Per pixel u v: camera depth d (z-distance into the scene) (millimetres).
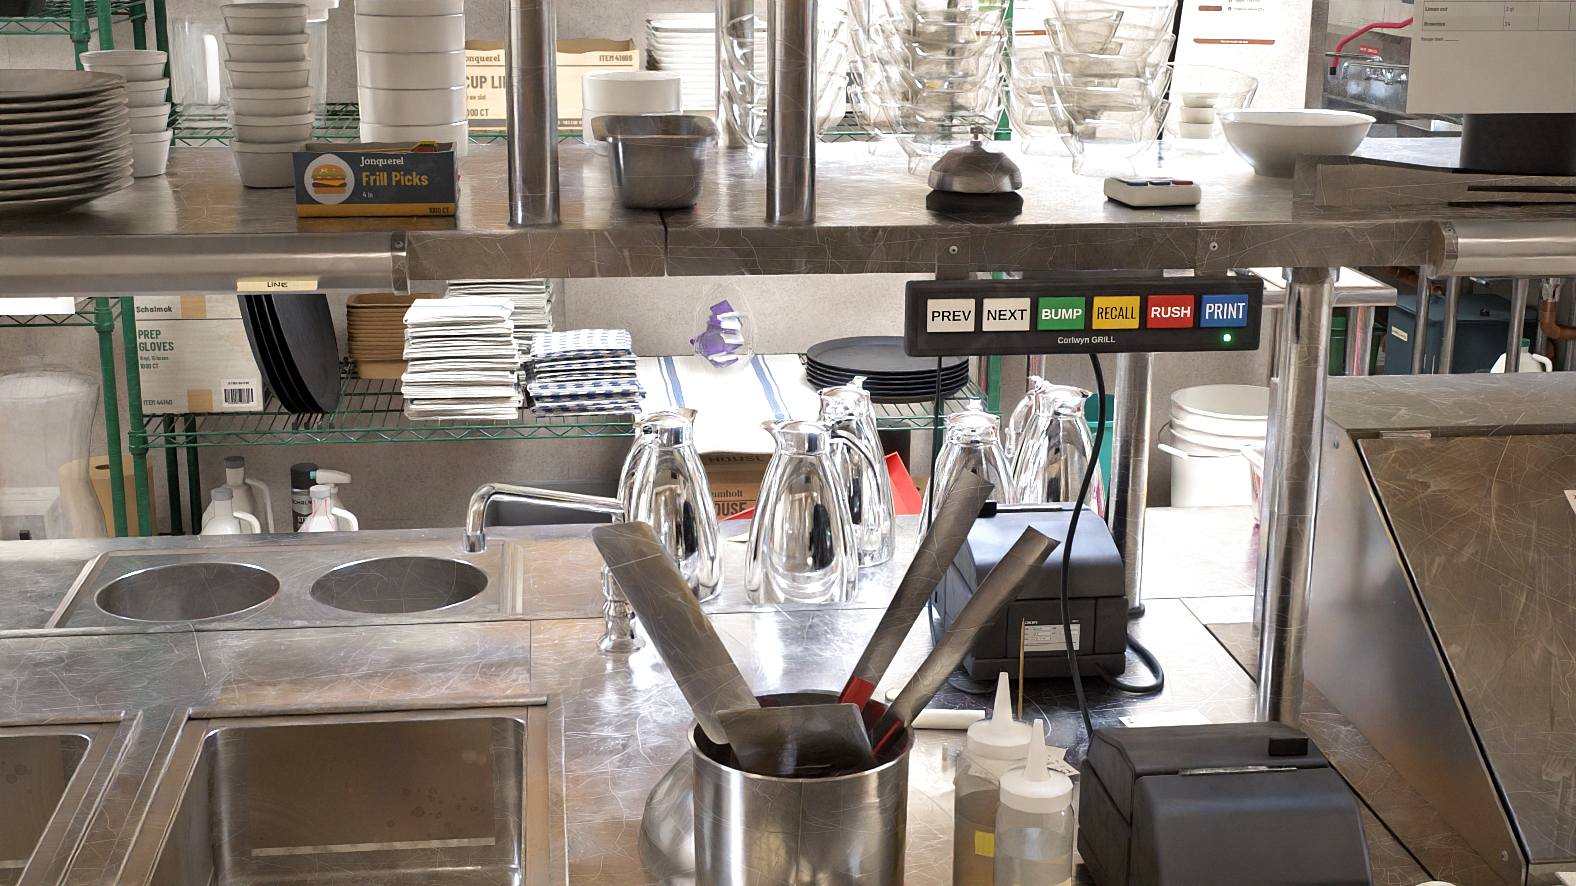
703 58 4032
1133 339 1686
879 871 1498
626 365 4190
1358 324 4390
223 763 1998
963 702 2078
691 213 1715
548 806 1815
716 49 2127
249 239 1589
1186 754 1600
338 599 2691
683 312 4802
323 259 1586
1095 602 2112
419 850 2052
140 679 2122
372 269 1592
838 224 1665
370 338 4460
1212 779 1563
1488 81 1682
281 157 1821
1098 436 1895
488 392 4145
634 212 1718
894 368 4376
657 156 1706
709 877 1512
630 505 2438
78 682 2113
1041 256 1685
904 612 1582
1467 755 1775
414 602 2705
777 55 1631
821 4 4044
